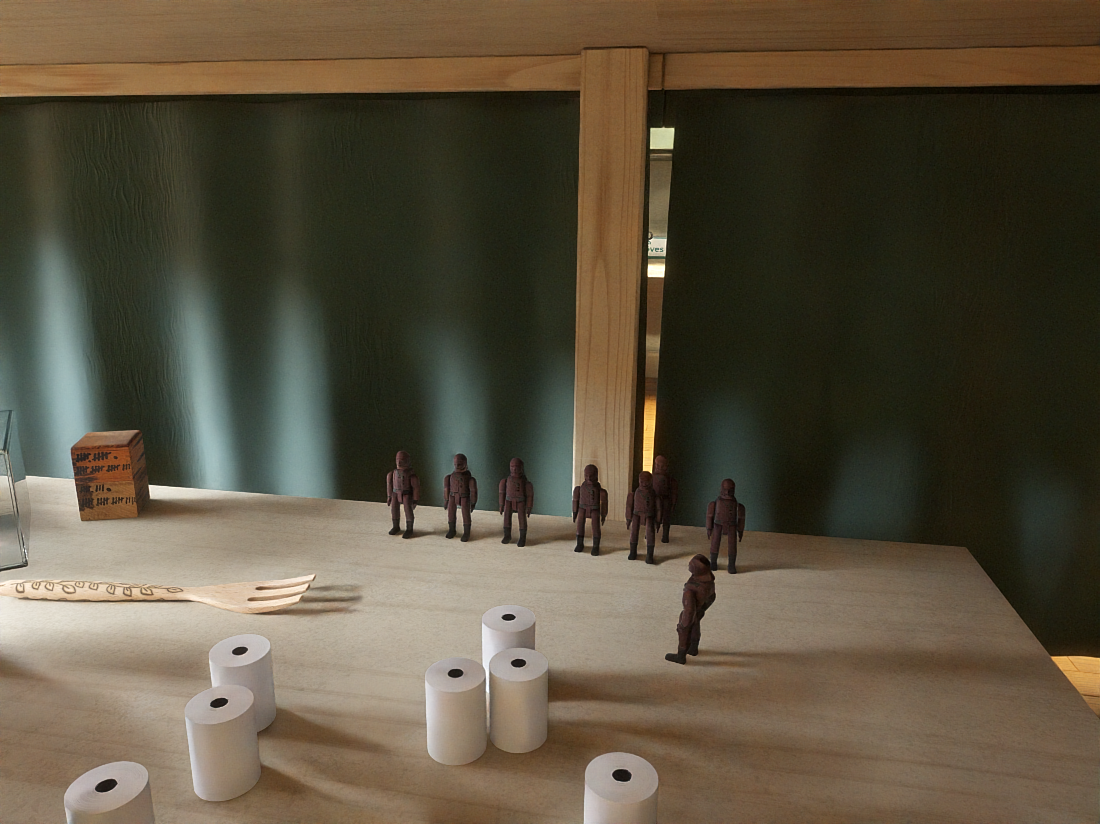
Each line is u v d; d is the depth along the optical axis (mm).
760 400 1023
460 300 1051
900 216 938
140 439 983
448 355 1088
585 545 893
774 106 922
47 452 1215
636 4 655
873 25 729
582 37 800
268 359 1122
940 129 901
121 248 1124
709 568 649
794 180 935
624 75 850
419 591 788
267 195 1075
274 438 1146
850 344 1002
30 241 1150
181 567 833
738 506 827
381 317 1095
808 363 1007
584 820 465
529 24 739
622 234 893
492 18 714
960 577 827
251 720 522
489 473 1119
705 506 1096
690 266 1004
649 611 754
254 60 961
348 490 1136
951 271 931
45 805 512
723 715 606
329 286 1064
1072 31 747
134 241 1125
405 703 617
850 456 1034
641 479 842
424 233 1057
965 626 734
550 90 926
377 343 1102
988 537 1048
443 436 1134
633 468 1069
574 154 981
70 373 1161
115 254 1124
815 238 958
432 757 557
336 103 1010
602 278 909
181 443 1206
